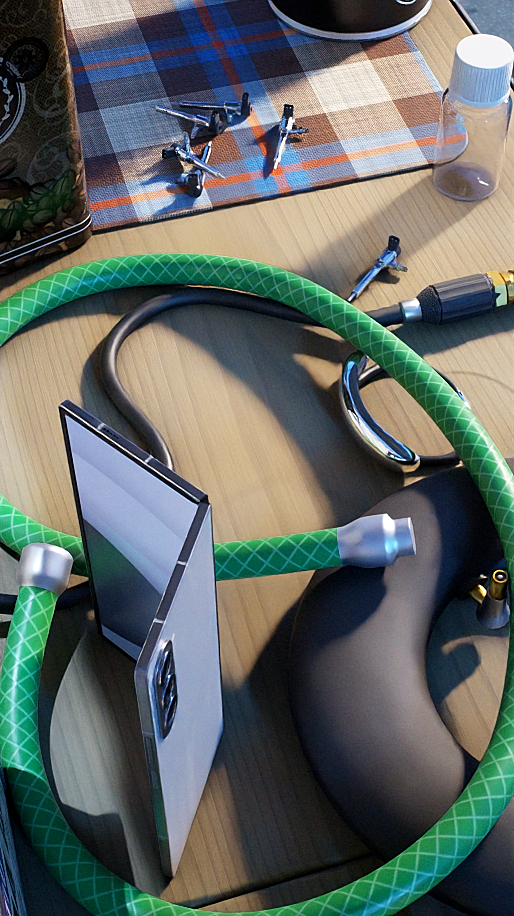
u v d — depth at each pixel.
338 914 0.533
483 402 0.744
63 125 0.755
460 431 0.677
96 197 0.846
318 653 0.618
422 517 0.661
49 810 0.585
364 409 0.718
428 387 0.701
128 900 0.557
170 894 0.579
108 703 0.634
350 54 0.933
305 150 0.871
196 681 0.544
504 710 0.583
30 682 0.618
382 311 0.766
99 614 0.639
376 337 0.731
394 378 0.723
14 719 0.608
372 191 0.851
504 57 0.780
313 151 0.871
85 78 0.919
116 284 0.791
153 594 0.584
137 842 0.593
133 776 0.612
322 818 0.599
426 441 0.728
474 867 0.556
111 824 0.598
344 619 0.626
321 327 0.780
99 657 0.649
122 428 0.735
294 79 0.917
